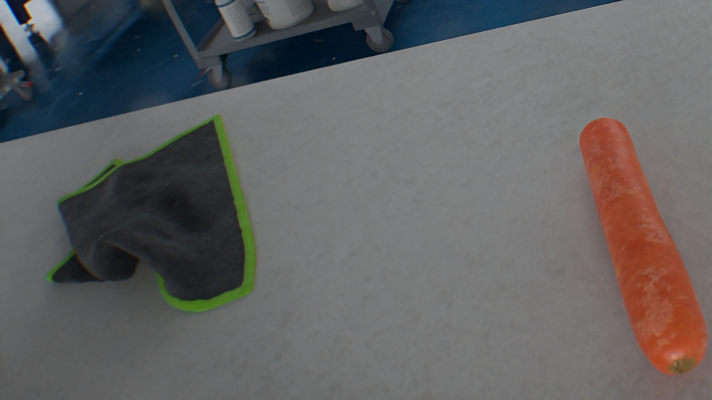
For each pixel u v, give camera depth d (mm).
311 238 457
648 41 582
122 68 2917
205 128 617
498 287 388
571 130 503
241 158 565
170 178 549
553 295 375
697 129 473
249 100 650
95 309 424
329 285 413
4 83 2763
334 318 388
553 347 345
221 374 360
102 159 617
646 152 464
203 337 388
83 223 498
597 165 413
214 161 565
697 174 435
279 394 344
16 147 689
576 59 583
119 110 2531
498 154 497
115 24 3525
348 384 345
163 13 3438
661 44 574
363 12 2283
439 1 2670
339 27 2686
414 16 2606
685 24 591
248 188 523
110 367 373
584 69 568
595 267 386
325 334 378
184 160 577
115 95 2671
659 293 318
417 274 409
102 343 393
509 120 530
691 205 412
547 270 392
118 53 3105
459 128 535
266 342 378
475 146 511
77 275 451
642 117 498
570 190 449
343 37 2597
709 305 347
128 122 672
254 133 594
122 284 445
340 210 478
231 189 521
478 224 439
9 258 497
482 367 342
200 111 655
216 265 442
